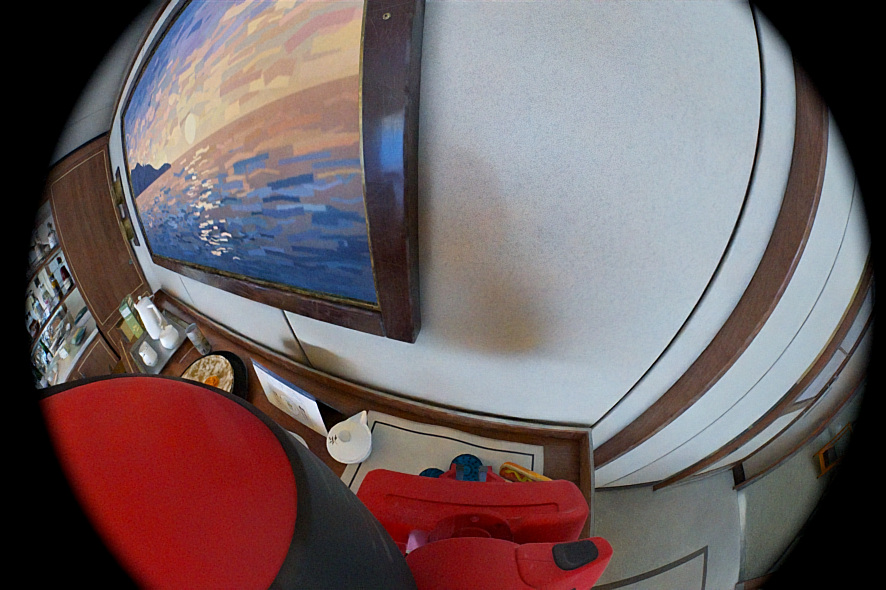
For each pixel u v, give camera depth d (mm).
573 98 144
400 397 493
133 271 694
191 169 229
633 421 409
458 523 125
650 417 356
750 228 132
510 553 79
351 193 227
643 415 381
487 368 381
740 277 172
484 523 124
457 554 79
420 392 478
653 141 141
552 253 242
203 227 311
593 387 361
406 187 200
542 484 174
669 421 302
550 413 436
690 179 145
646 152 150
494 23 113
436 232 258
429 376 431
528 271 262
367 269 285
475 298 301
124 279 612
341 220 250
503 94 158
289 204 248
